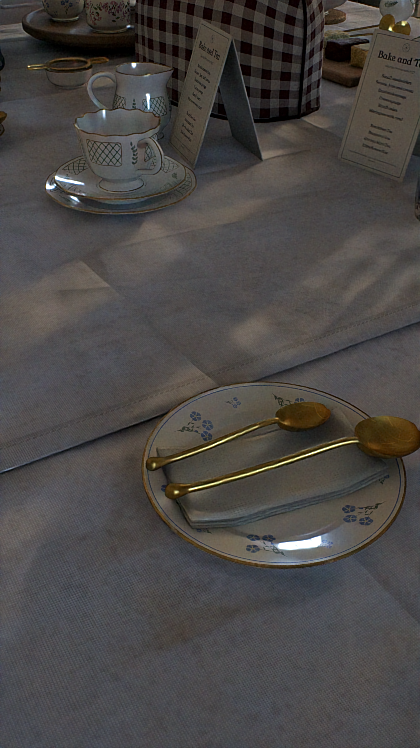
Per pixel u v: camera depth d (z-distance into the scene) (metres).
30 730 0.313
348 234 0.711
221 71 0.786
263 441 0.452
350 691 0.331
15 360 0.535
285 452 0.445
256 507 0.406
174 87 1.026
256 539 0.391
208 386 0.508
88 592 0.373
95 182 0.774
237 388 0.487
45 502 0.422
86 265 0.654
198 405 0.474
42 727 0.314
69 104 1.044
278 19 0.915
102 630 0.355
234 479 0.406
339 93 1.105
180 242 0.693
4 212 0.744
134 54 1.288
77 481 0.436
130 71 0.908
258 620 0.361
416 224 0.732
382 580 0.381
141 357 0.538
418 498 0.429
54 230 0.711
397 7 1.498
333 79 1.148
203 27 0.831
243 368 0.526
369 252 0.680
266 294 0.615
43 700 0.324
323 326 0.573
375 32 0.812
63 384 0.511
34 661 0.340
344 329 0.569
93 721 0.317
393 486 0.417
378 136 0.831
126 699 0.326
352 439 0.420
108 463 0.449
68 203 0.727
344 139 0.862
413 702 0.327
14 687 0.329
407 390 0.512
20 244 0.686
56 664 0.339
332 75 1.147
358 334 0.562
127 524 0.410
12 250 0.676
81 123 0.746
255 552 0.380
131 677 0.335
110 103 1.049
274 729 0.316
